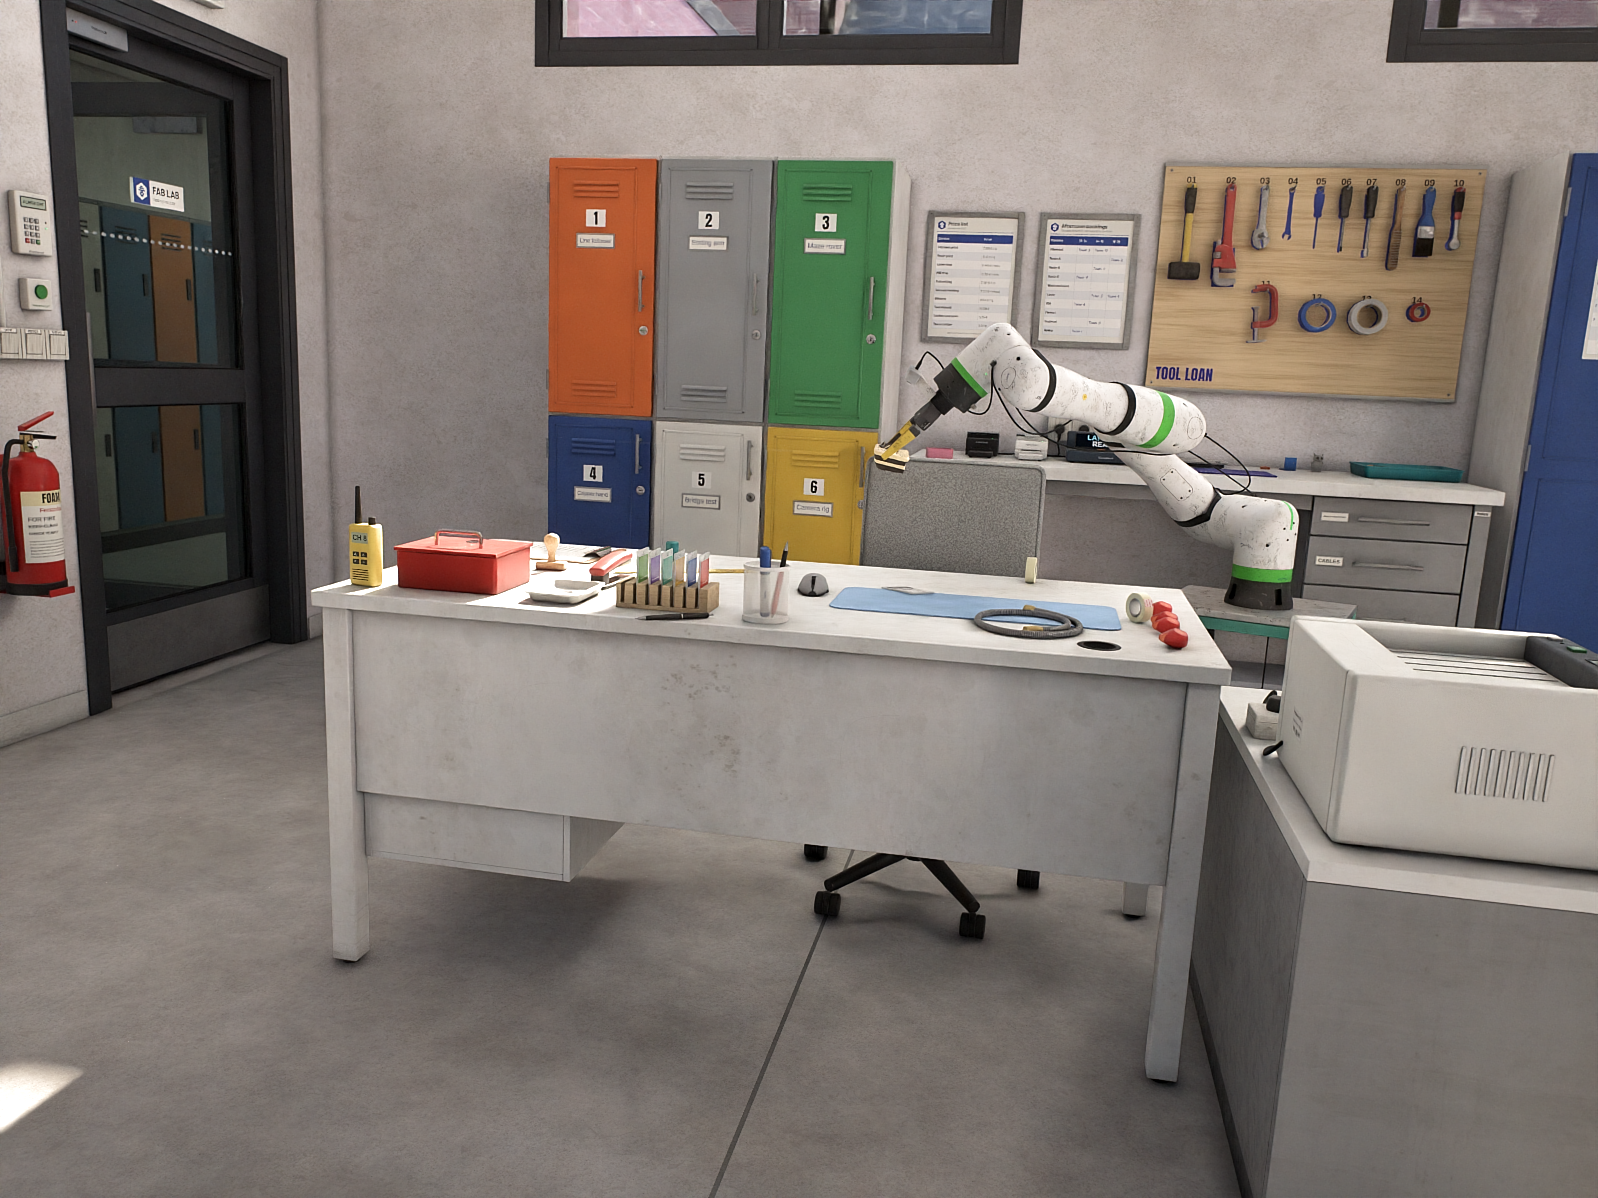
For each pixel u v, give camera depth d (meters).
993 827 2.060
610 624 2.095
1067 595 2.487
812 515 4.178
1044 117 4.251
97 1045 2.049
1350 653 1.632
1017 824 2.051
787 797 2.125
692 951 2.467
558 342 4.251
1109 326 4.326
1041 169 4.284
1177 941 2.015
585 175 4.127
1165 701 1.965
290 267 4.654
